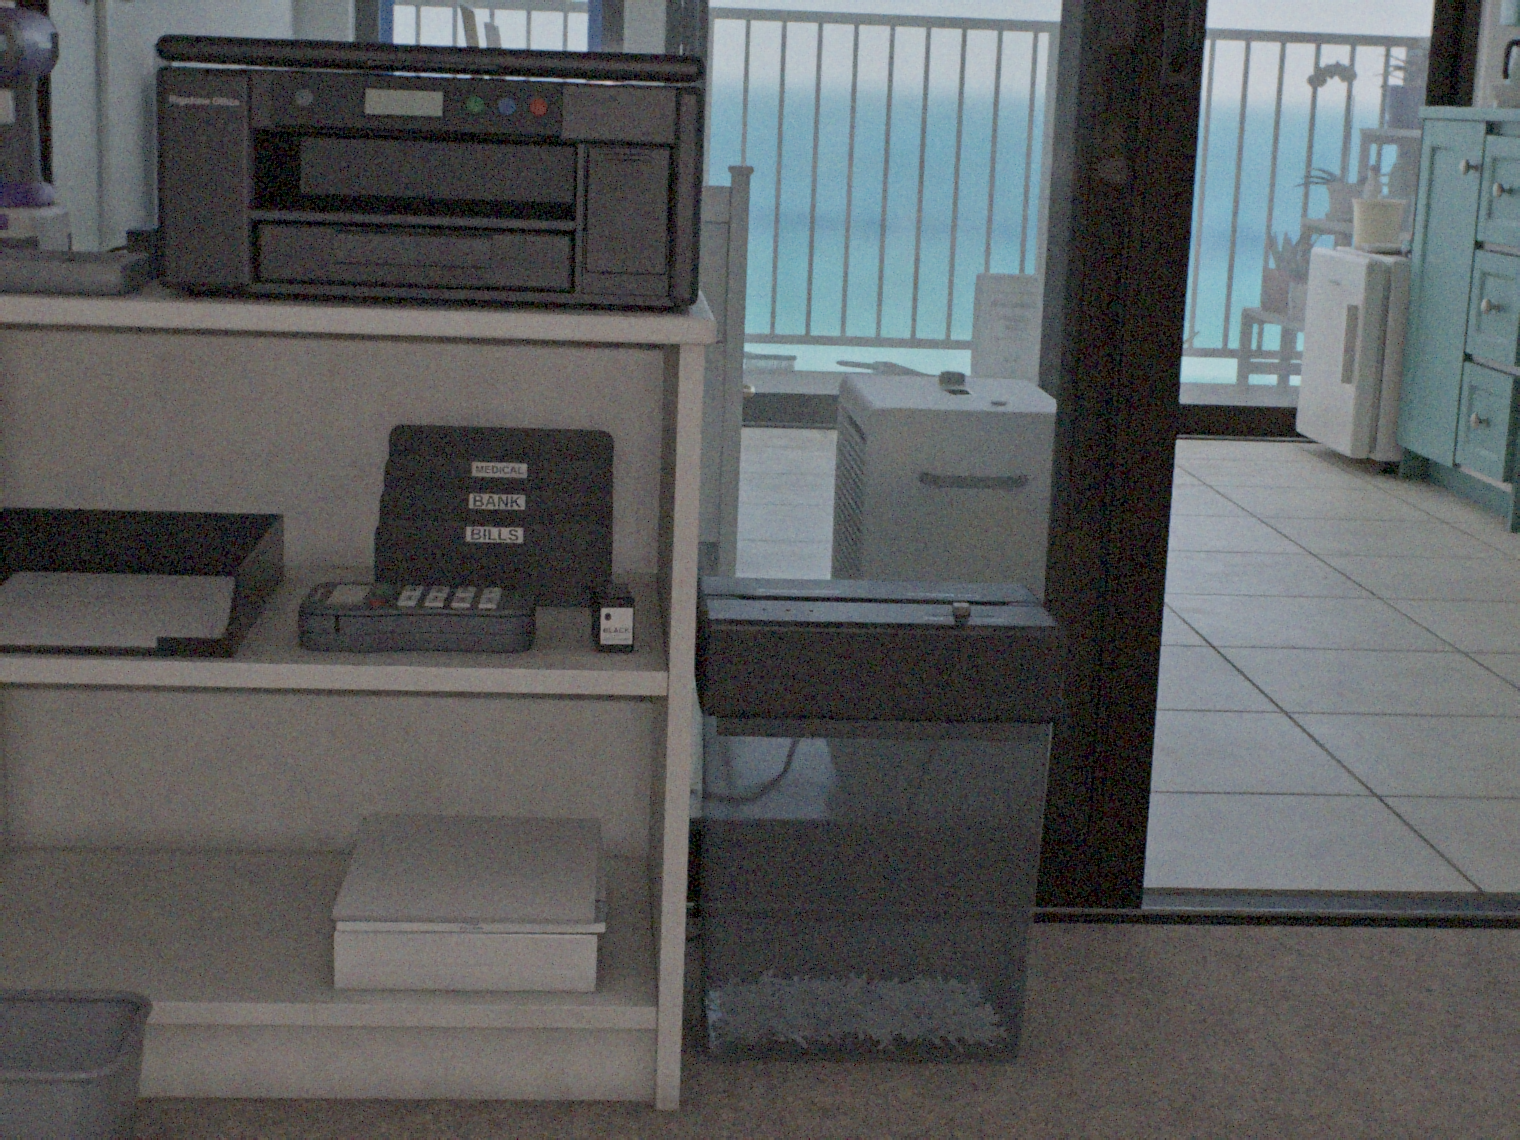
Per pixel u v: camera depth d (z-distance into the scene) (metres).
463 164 2.129
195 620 2.004
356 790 2.321
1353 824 2.857
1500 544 4.788
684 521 1.882
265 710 2.299
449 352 2.243
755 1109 1.991
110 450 2.239
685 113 1.844
